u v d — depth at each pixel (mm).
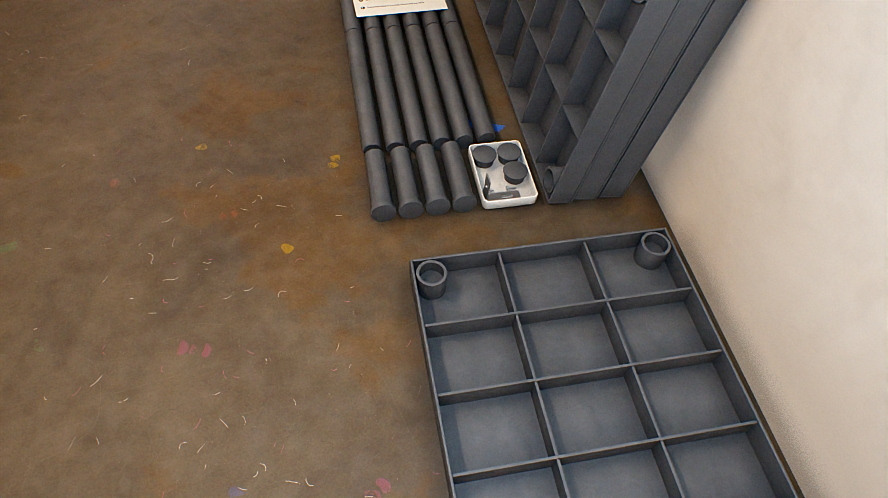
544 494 835
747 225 901
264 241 1067
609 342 974
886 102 646
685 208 1064
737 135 898
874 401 711
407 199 1079
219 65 1335
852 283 722
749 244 902
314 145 1206
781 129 807
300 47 1382
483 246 1080
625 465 862
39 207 1090
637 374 944
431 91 1255
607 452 847
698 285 1051
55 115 1225
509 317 957
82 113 1231
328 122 1245
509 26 1324
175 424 875
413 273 981
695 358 932
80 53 1339
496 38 1416
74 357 927
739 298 943
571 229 1110
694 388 934
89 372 914
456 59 1331
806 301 801
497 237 1093
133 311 977
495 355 953
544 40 1179
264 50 1371
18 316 963
